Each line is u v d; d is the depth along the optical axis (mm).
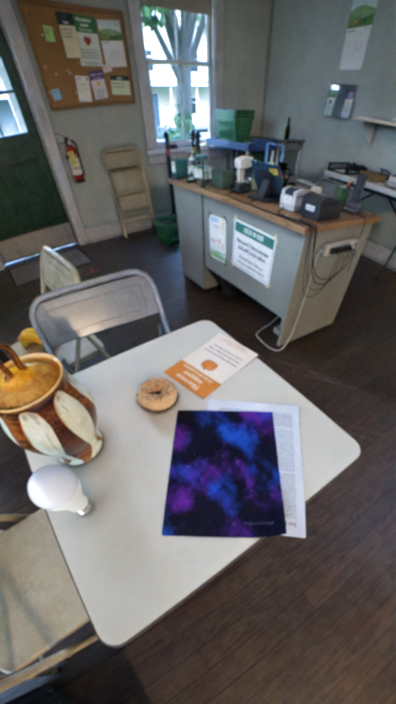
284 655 885
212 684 838
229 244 1644
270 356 1741
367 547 1089
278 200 1353
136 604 355
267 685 837
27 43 1460
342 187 1326
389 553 1074
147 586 368
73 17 1469
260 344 1810
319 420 533
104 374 599
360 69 1761
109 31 1605
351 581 1017
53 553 664
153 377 555
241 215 1426
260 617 952
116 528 412
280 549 1086
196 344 660
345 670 856
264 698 816
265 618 950
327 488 1235
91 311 819
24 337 1036
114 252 2689
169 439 504
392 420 1464
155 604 356
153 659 875
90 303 807
